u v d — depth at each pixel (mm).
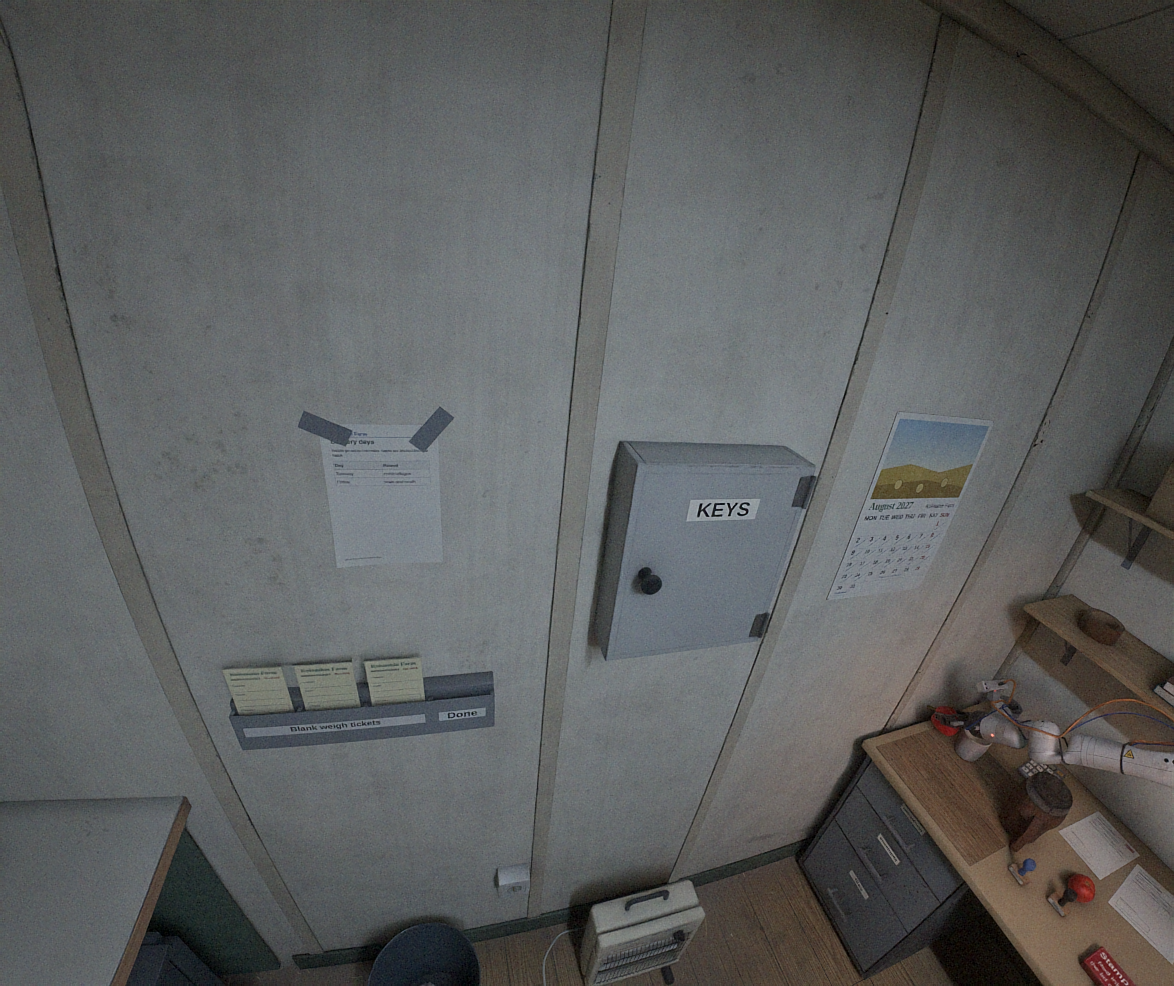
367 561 682
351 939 1177
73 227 421
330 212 494
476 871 1156
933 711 1495
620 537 720
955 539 1086
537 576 789
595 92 512
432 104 476
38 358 459
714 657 1012
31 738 653
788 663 1103
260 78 419
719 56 525
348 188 489
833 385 785
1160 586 1088
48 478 514
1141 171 764
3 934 542
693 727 1110
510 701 902
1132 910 892
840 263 690
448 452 655
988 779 1245
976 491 1029
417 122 480
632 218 586
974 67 603
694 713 1085
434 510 682
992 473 1019
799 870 1650
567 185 550
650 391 699
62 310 444
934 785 1222
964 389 878
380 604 730
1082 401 1014
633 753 1091
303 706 740
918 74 590
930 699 1442
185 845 814
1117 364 1000
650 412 714
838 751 1404
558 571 788
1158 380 1072
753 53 532
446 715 814
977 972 1322
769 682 1115
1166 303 966
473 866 1141
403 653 783
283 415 573
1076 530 1271
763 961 1368
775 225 639
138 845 693
